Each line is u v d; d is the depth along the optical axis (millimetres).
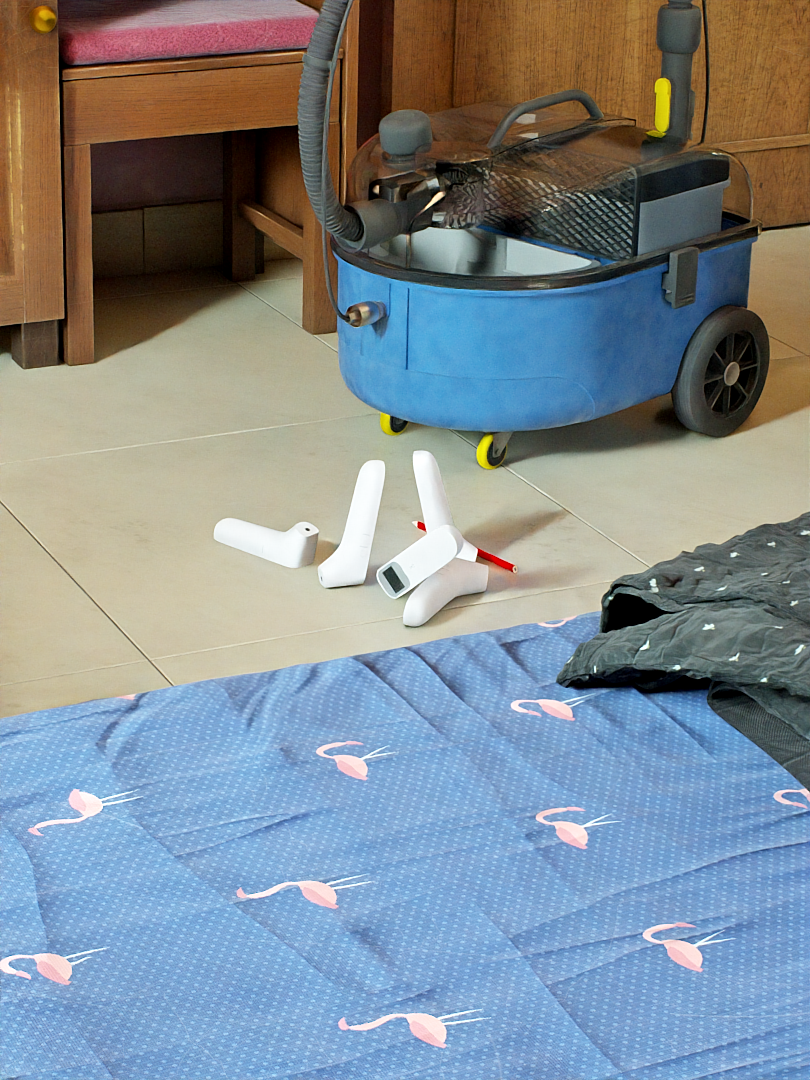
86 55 3438
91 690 2645
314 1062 1211
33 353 3560
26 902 1338
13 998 1254
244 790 1455
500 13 3937
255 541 2978
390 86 3899
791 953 1311
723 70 4160
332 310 3735
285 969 1285
